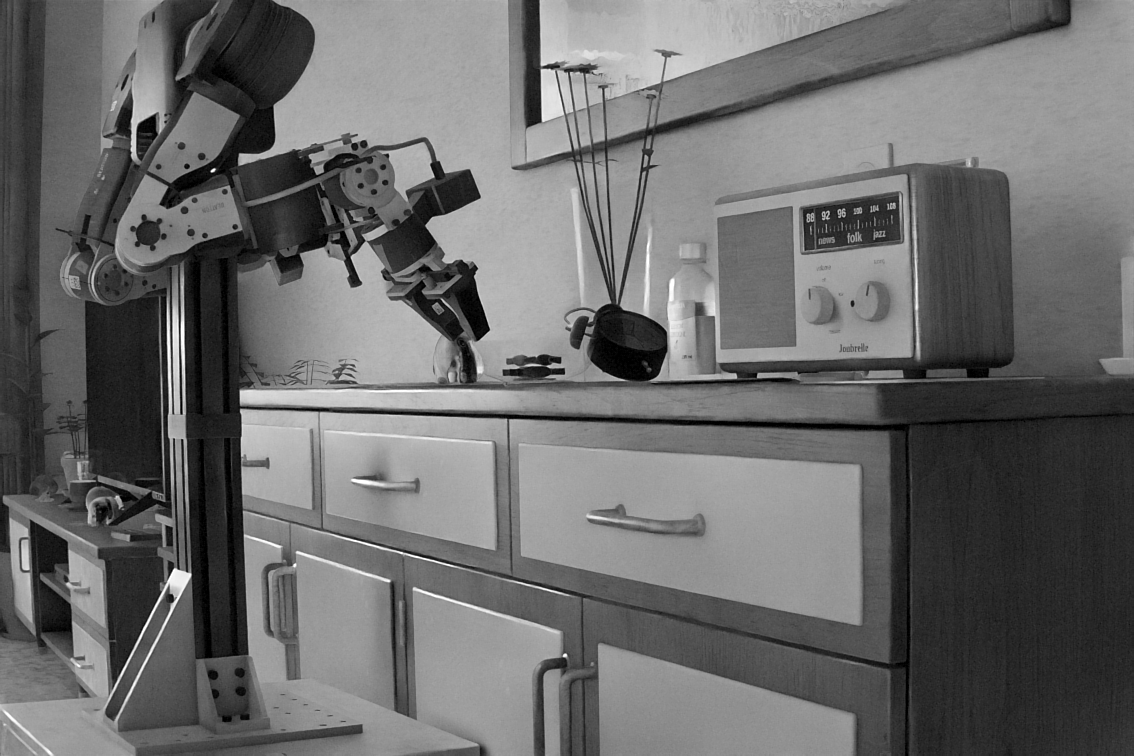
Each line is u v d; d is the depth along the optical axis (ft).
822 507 3.651
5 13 18.547
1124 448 3.747
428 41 9.811
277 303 12.804
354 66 11.054
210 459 5.606
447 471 5.650
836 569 3.605
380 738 5.516
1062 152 4.985
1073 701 3.684
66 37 19.808
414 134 10.042
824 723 3.650
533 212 8.519
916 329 4.305
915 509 3.473
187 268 5.565
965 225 4.361
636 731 4.460
